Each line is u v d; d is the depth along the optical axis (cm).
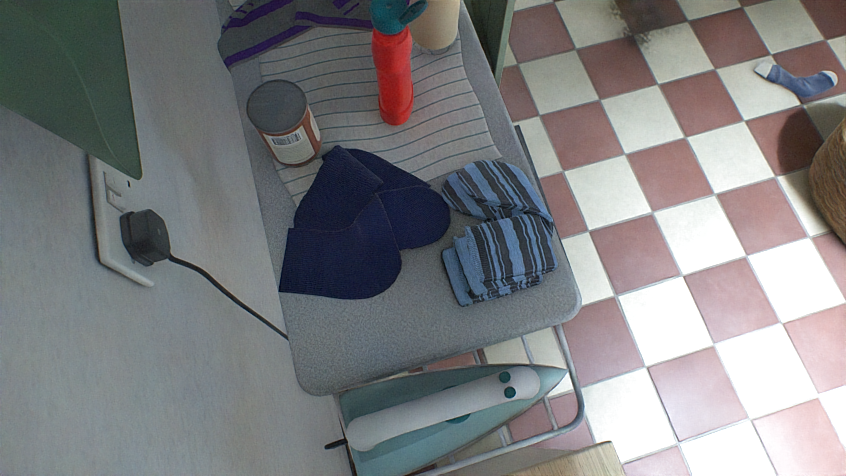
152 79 77.5
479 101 86.5
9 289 36.4
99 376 43.8
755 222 174.6
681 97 189.8
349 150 83.0
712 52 196.1
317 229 78.8
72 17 40.4
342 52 89.3
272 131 71.8
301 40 90.0
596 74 192.6
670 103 189.0
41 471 34.6
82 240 47.1
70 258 44.5
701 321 163.9
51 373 38.2
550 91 190.0
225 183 101.5
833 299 166.6
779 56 195.9
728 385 157.8
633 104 188.6
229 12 91.8
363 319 74.9
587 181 178.8
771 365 159.8
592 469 81.8
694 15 201.5
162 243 54.1
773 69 191.7
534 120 186.2
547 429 153.4
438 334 74.3
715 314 164.7
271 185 81.4
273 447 84.8
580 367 159.1
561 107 187.9
